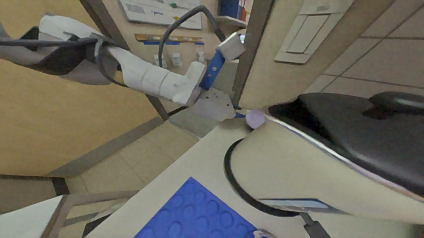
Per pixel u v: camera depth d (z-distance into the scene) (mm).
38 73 508
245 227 150
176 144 1186
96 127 822
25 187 630
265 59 264
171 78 163
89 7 553
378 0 142
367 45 168
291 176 79
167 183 194
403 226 160
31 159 630
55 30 113
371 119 62
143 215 158
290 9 188
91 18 551
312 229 130
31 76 498
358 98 89
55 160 722
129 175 904
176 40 1022
